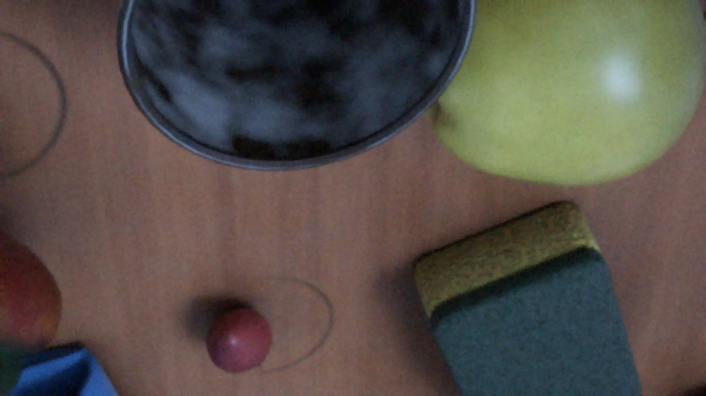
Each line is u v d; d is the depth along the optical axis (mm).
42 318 395
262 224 459
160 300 474
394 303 501
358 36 357
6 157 416
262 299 484
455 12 320
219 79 349
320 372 519
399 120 330
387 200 464
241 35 367
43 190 428
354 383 529
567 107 353
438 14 330
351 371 523
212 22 368
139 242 453
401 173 457
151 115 311
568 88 351
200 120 331
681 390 582
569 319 478
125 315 475
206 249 461
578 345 490
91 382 468
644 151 367
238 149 330
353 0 367
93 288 463
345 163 448
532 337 480
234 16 373
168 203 443
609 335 490
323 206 459
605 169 370
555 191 479
